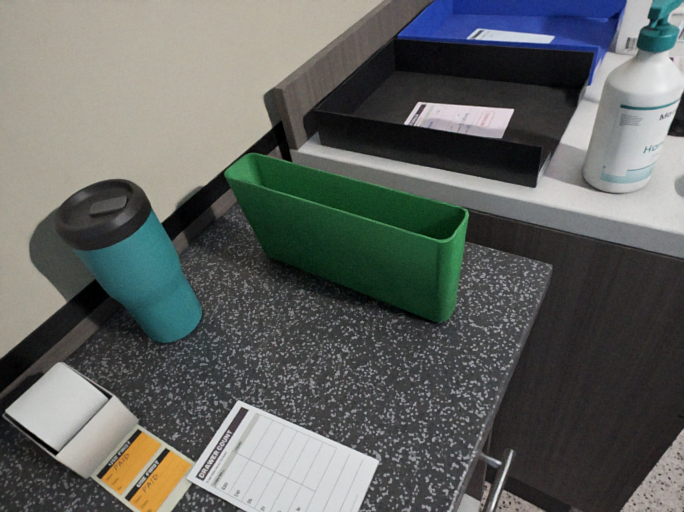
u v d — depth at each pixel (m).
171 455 0.439
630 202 0.551
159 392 0.492
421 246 0.414
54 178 0.484
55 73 0.458
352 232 0.458
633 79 0.481
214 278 0.597
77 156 0.498
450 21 0.991
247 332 0.529
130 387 0.501
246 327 0.534
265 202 0.509
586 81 0.708
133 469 0.436
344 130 0.693
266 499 0.397
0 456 0.469
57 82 0.462
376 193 0.470
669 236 0.519
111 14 0.487
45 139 0.467
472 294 0.518
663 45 0.458
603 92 0.513
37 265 0.495
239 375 0.491
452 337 0.484
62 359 0.546
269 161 0.534
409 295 0.484
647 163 0.531
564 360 0.748
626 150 0.520
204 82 0.608
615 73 0.499
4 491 0.443
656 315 0.598
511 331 0.478
